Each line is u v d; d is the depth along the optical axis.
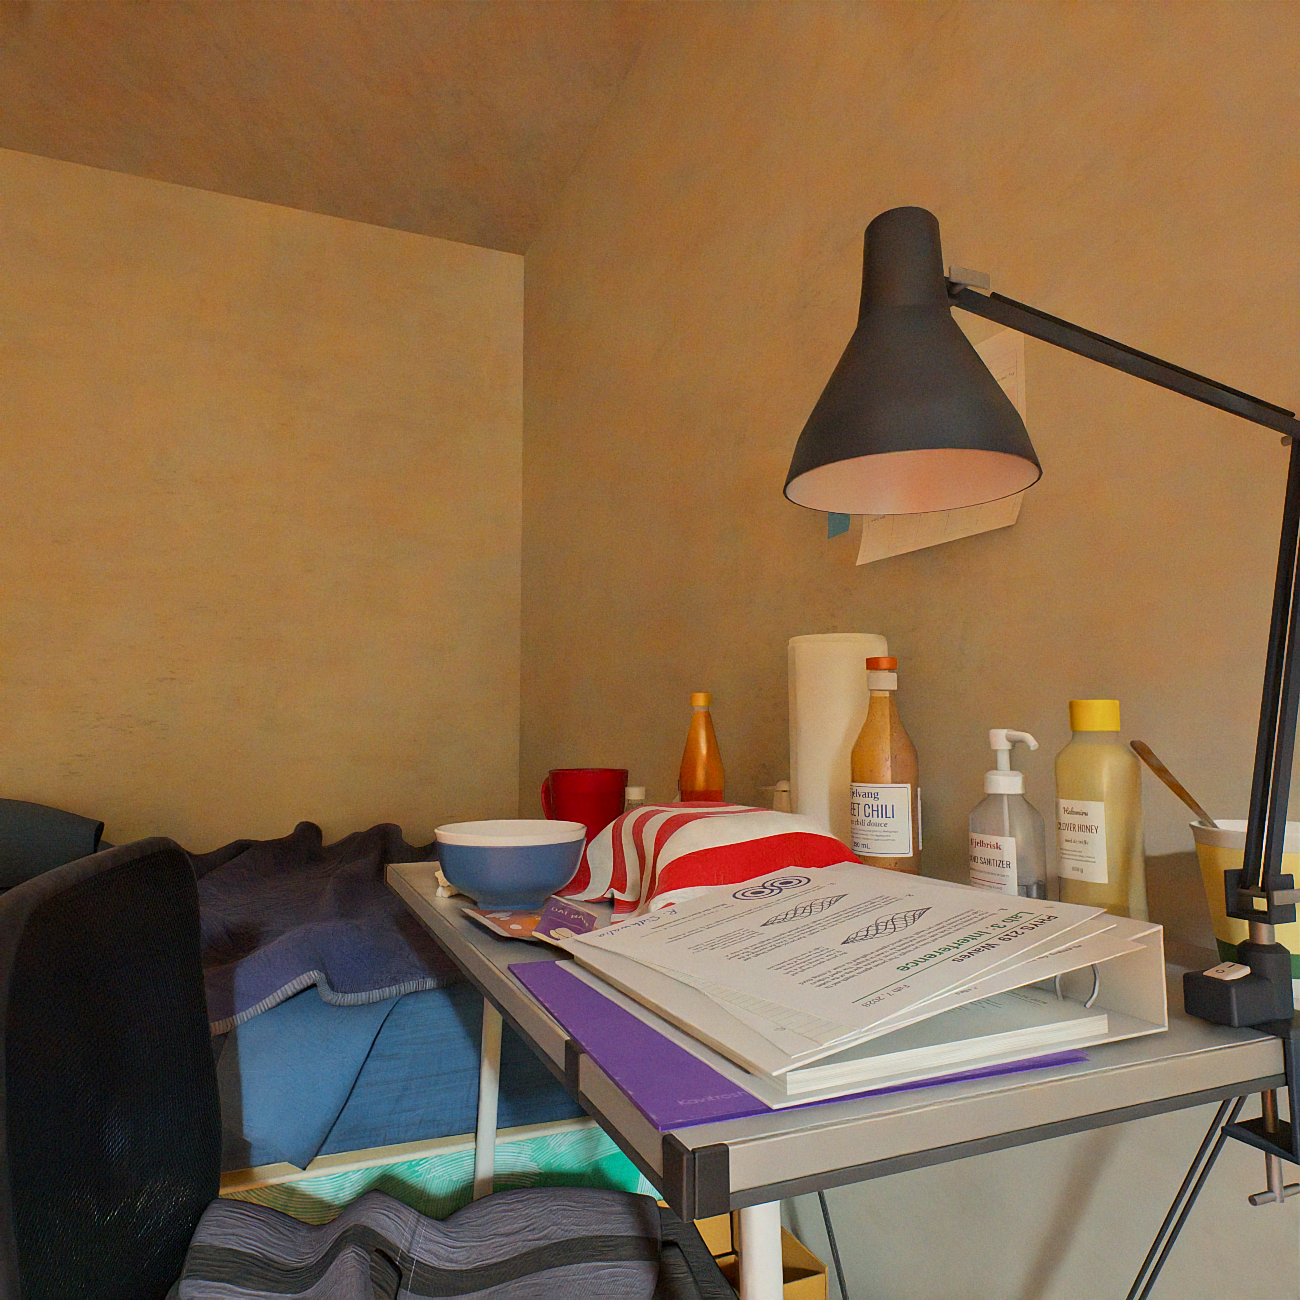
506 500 2.782
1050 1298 0.899
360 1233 0.832
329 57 2.032
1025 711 0.950
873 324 0.467
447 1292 0.827
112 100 2.170
